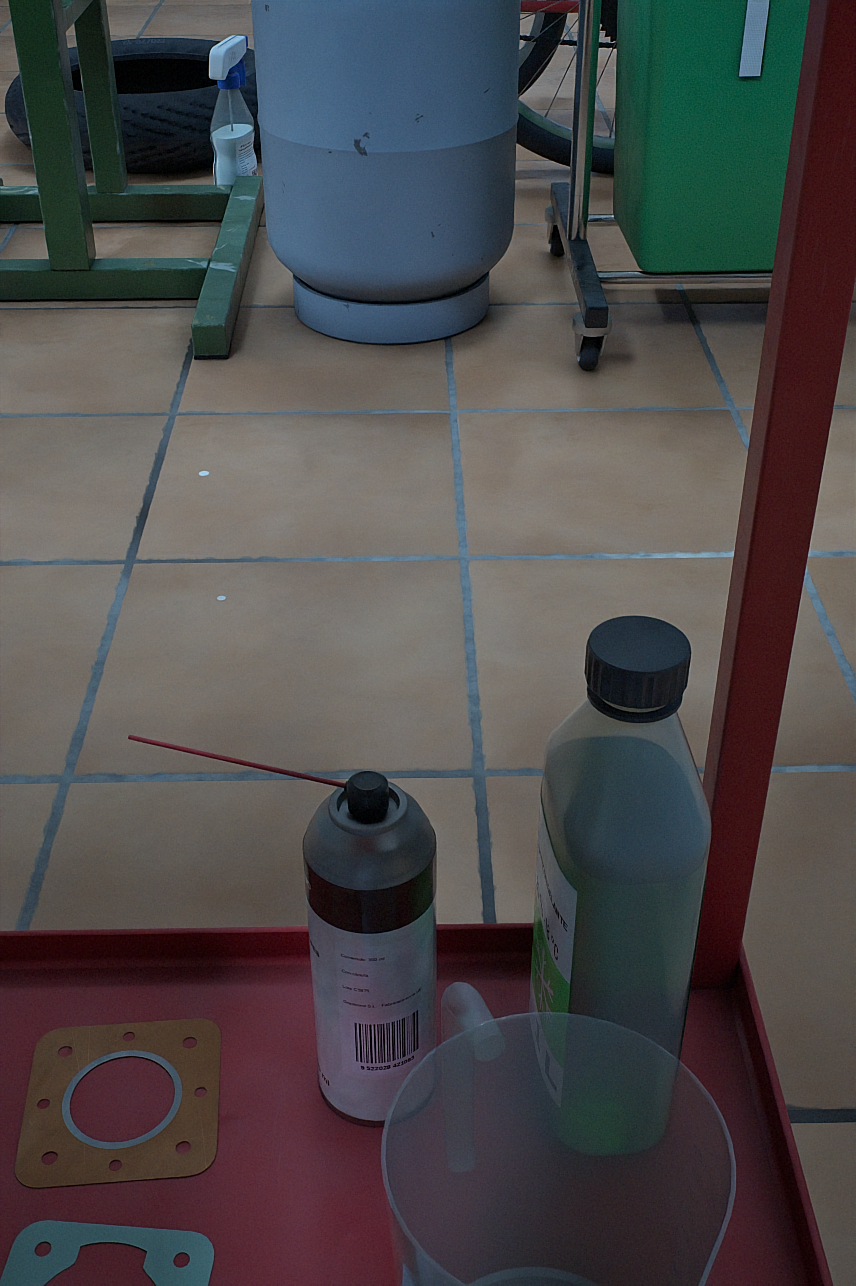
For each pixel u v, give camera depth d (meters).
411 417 1.557
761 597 0.599
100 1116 0.671
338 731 1.109
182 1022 0.716
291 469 1.460
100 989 0.735
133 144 2.202
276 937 0.742
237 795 1.048
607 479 1.441
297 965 0.748
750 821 0.669
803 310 0.527
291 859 0.993
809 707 1.133
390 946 0.601
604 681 0.541
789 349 0.536
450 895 0.964
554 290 1.860
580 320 1.597
